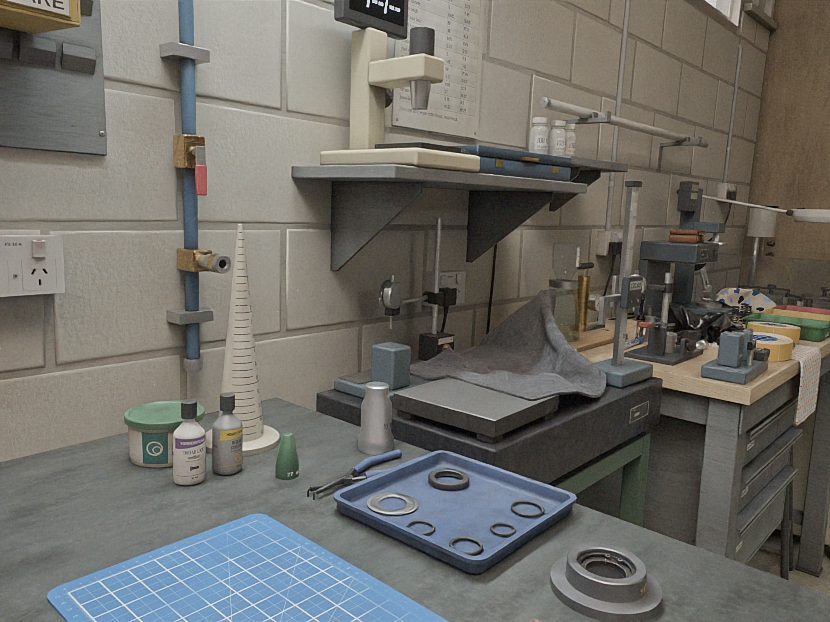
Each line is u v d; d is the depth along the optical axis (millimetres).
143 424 850
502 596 609
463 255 1626
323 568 639
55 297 938
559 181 1424
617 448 1344
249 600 585
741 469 1473
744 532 1548
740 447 1444
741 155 3104
